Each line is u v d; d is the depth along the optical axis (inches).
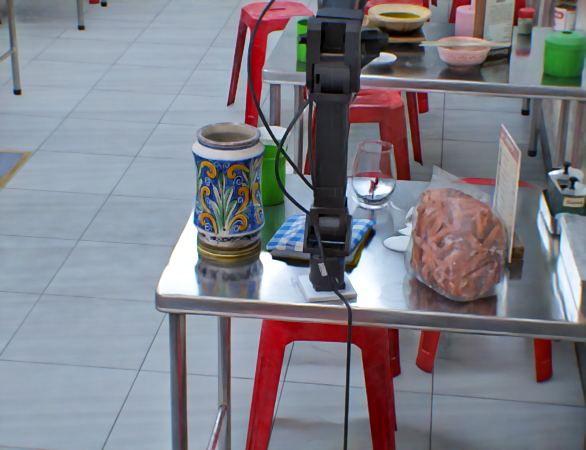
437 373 134.79
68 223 169.69
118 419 125.65
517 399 130.31
